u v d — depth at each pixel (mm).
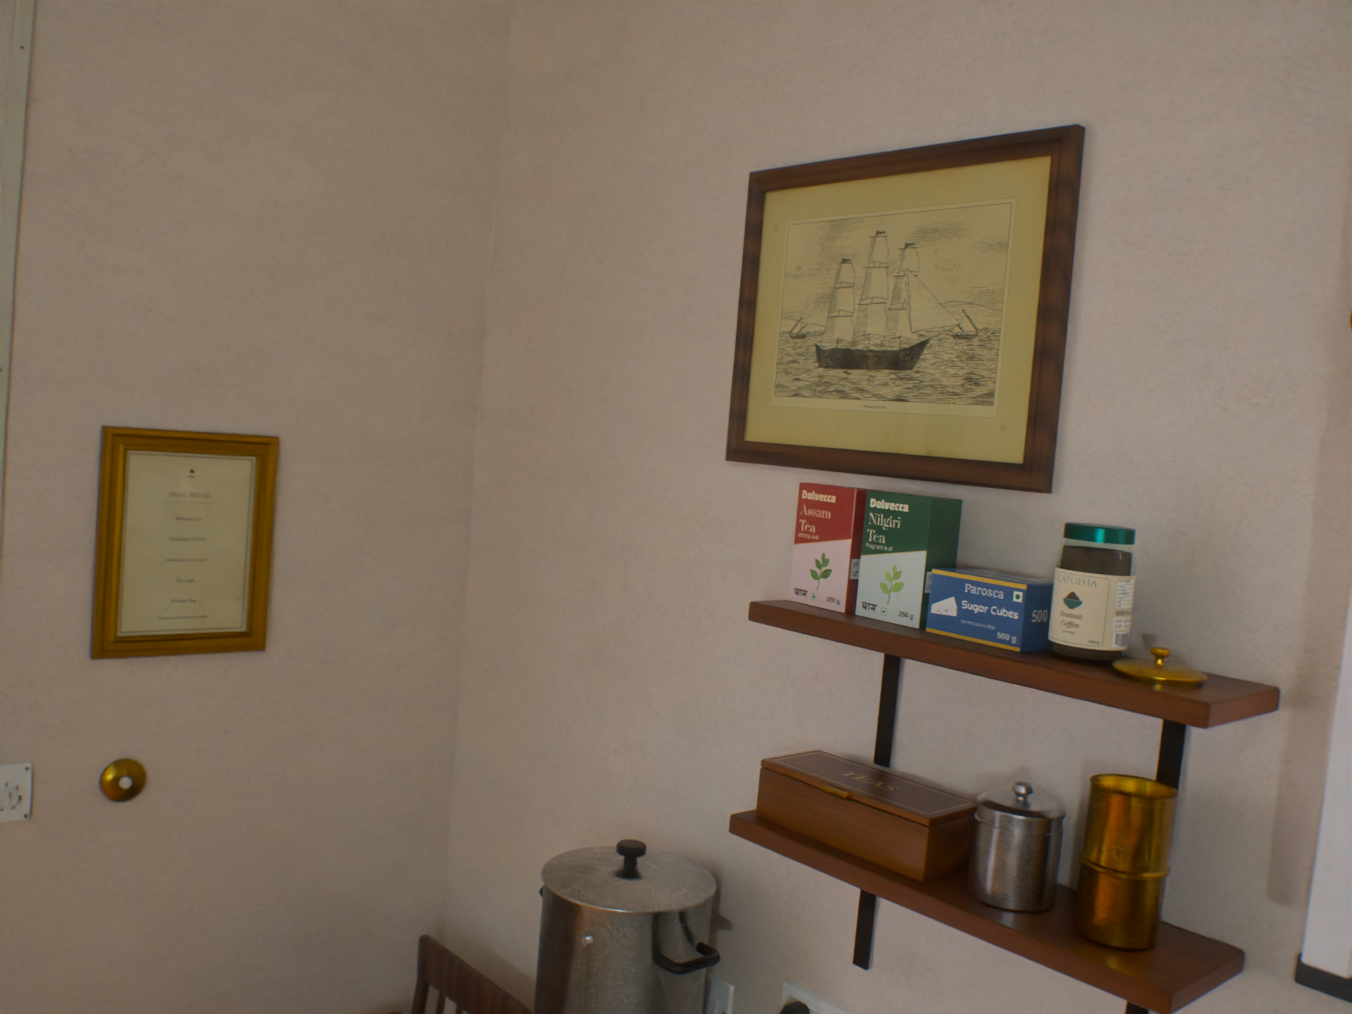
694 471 1728
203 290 1812
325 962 2066
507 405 2095
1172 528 1192
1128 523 1228
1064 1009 1266
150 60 1721
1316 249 1090
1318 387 1087
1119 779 1167
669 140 1786
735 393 1638
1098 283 1258
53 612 1713
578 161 1956
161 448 1776
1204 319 1170
